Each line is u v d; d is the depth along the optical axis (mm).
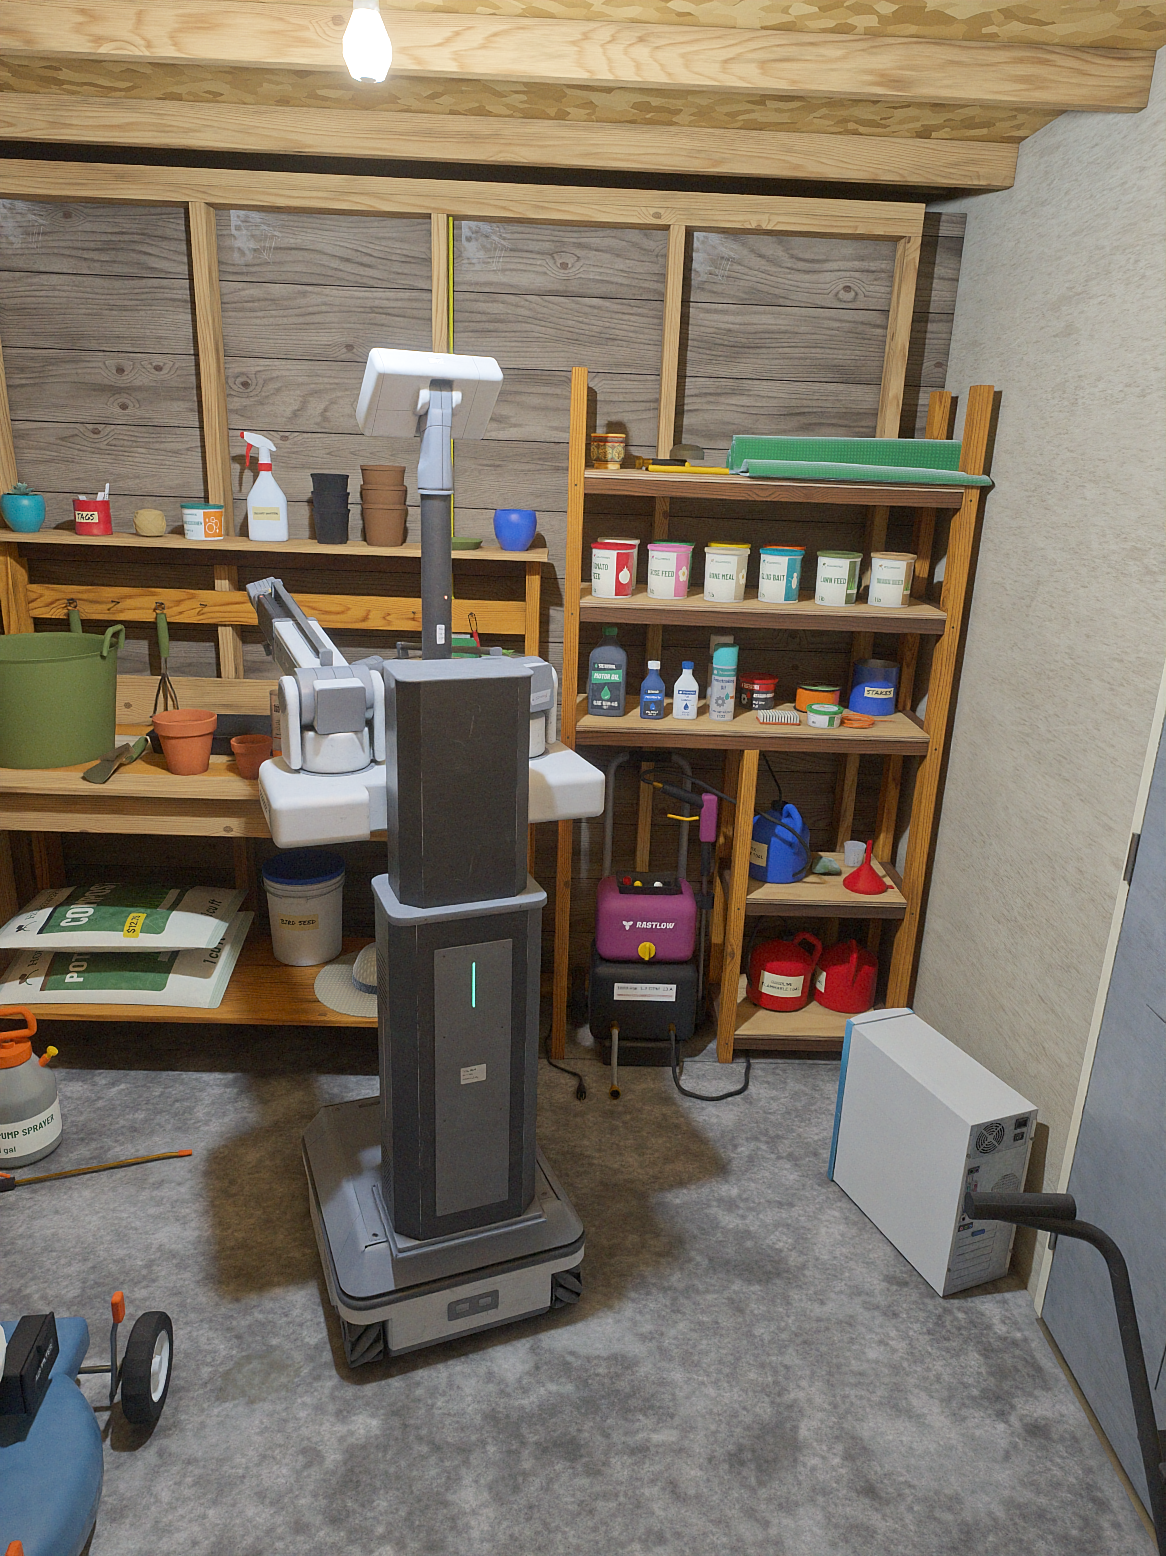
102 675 2659
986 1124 2103
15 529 2782
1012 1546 1716
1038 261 2350
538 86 2214
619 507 2999
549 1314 2137
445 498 1760
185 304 2817
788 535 3032
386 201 2674
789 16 1808
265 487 2778
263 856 3295
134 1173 2492
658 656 3041
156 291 2806
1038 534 2308
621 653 2766
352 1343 1969
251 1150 2588
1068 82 1901
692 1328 2117
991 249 2620
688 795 2891
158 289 2805
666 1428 1898
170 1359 1944
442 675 1669
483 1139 1913
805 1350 2076
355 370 2875
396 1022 1810
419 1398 1938
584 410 2494
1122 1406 1854
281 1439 1848
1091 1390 1961
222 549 2886
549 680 1999
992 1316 2177
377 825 1864
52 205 2740
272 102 2394
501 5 1811
